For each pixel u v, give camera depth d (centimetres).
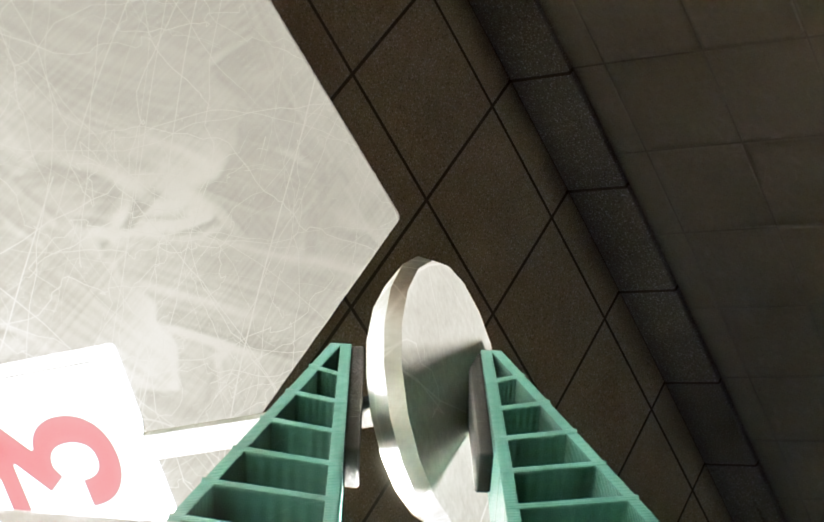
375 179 46.9
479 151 191.8
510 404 19.9
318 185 44.8
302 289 44.0
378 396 18.0
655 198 202.0
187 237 40.5
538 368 200.5
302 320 44.0
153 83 39.7
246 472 17.1
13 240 35.9
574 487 17.2
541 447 18.0
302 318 44.0
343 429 17.8
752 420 225.7
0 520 11.5
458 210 187.8
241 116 42.3
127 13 39.0
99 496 21.8
